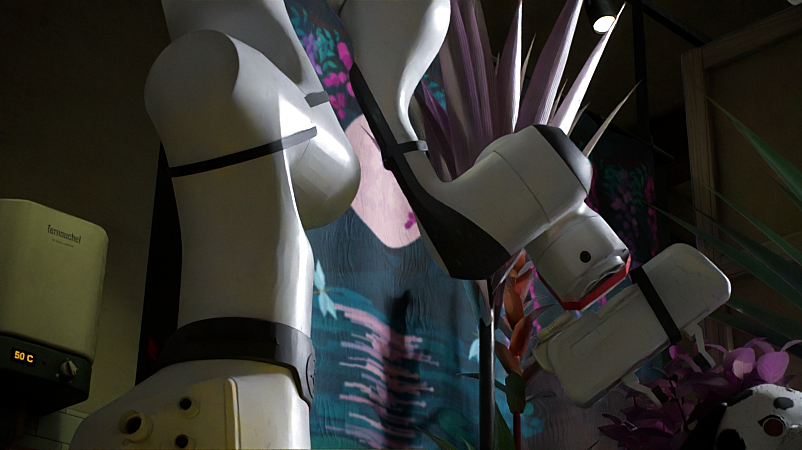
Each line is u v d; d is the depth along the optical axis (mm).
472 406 2149
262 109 1219
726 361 1771
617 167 2567
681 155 5369
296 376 1182
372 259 2069
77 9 4144
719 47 2659
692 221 6125
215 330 1172
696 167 2620
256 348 1166
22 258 3482
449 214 1460
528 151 1469
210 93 1193
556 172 1462
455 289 2184
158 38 4327
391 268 2113
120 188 4070
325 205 1336
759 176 2537
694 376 1790
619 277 1576
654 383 1988
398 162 1493
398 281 2118
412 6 1503
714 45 2669
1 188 3799
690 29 4559
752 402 1430
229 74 1198
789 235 2439
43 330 3464
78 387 3493
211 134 1202
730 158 2593
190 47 1210
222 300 1186
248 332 1169
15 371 3387
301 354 1191
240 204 1210
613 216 2522
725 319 1921
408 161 1492
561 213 1490
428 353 2098
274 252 1208
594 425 2328
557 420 2269
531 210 1464
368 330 2019
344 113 2123
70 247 3585
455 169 1860
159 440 1135
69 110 4024
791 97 2535
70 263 3572
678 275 1522
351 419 1952
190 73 1197
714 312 1921
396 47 1502
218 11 1327
